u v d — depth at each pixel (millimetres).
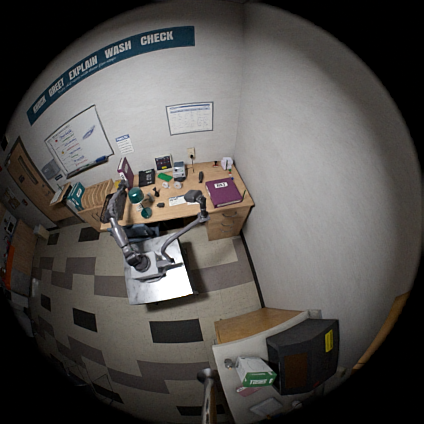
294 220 707
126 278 899
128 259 659
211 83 801
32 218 1232
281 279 882
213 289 1407
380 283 128
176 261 1004
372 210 211
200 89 841
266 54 367
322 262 483
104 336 888
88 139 882
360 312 172
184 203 1185
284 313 705
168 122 1054
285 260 830
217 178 1368
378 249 175
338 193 371
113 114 811
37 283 940
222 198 1147
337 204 385
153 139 1169
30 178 703
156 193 1195
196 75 719
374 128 113
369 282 185
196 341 1033
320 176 456
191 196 590
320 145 401
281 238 870
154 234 1321
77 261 1476
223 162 1412
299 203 643
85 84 423
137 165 1371
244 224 1618
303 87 325
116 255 1612
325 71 157
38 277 1034
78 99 502
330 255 432
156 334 1054
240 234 1804
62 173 1019
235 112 1075
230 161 1375
